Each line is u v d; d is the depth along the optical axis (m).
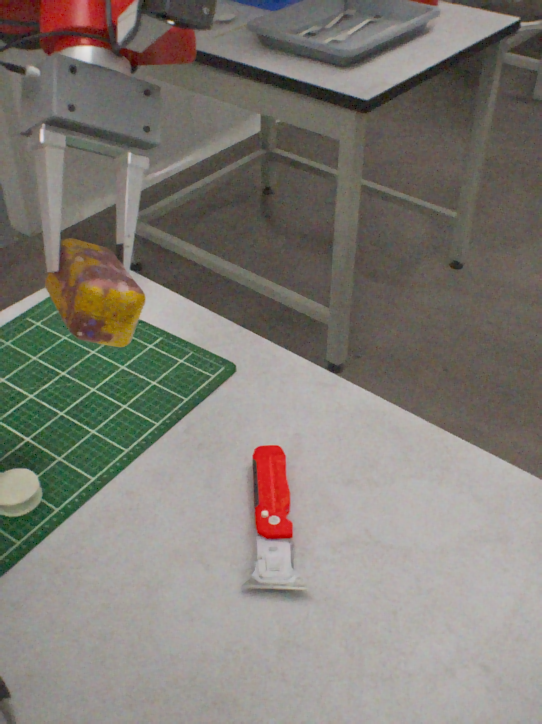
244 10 2.069
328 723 0.633
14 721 0.599
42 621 0.702
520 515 0.795
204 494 0.814
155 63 0.715
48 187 0.647
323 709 0.642
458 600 0.720
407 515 0.794
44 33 0.616
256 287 2.150
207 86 1.891
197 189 2.553
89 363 0.970
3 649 0.681
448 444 0.870
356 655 0.678
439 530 0.780
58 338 1.007
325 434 0.881
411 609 0.712
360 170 1.758
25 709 0.641
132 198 0.701
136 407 0.910
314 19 1.982
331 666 0.670
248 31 1.939
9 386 0.937
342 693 0.652
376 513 0.796
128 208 0.699
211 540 0.770
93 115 0.652
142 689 0.654
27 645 0.684
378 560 0.753
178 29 0.654
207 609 0.712
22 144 2.462
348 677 0.663
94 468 0.838
